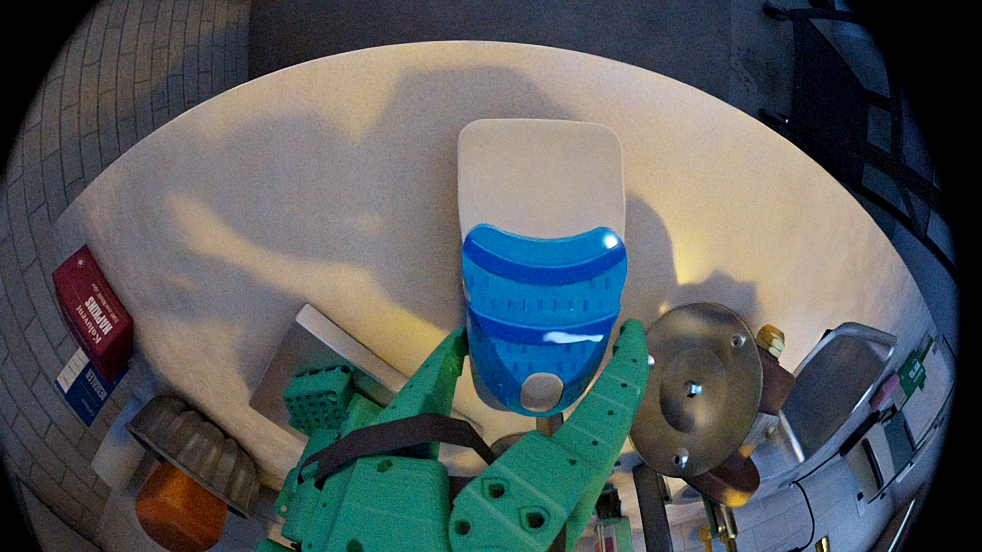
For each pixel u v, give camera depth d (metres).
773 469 0.339
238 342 0.199
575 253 0.078
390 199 0.127
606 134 0.073
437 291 0.154
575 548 0.428
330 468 0.070
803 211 0.093
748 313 0.140
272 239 0.142
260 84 0.091
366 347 0.184
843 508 0.254
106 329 0.170
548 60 0.085
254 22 0.550
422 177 0.120
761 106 0.570
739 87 0.563
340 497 0.066
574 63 0.084
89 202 0.115
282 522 0.425
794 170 0.083
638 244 0.127
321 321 0.166
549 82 0.091
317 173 0.120
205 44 0.424
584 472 0.052
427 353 0.182
